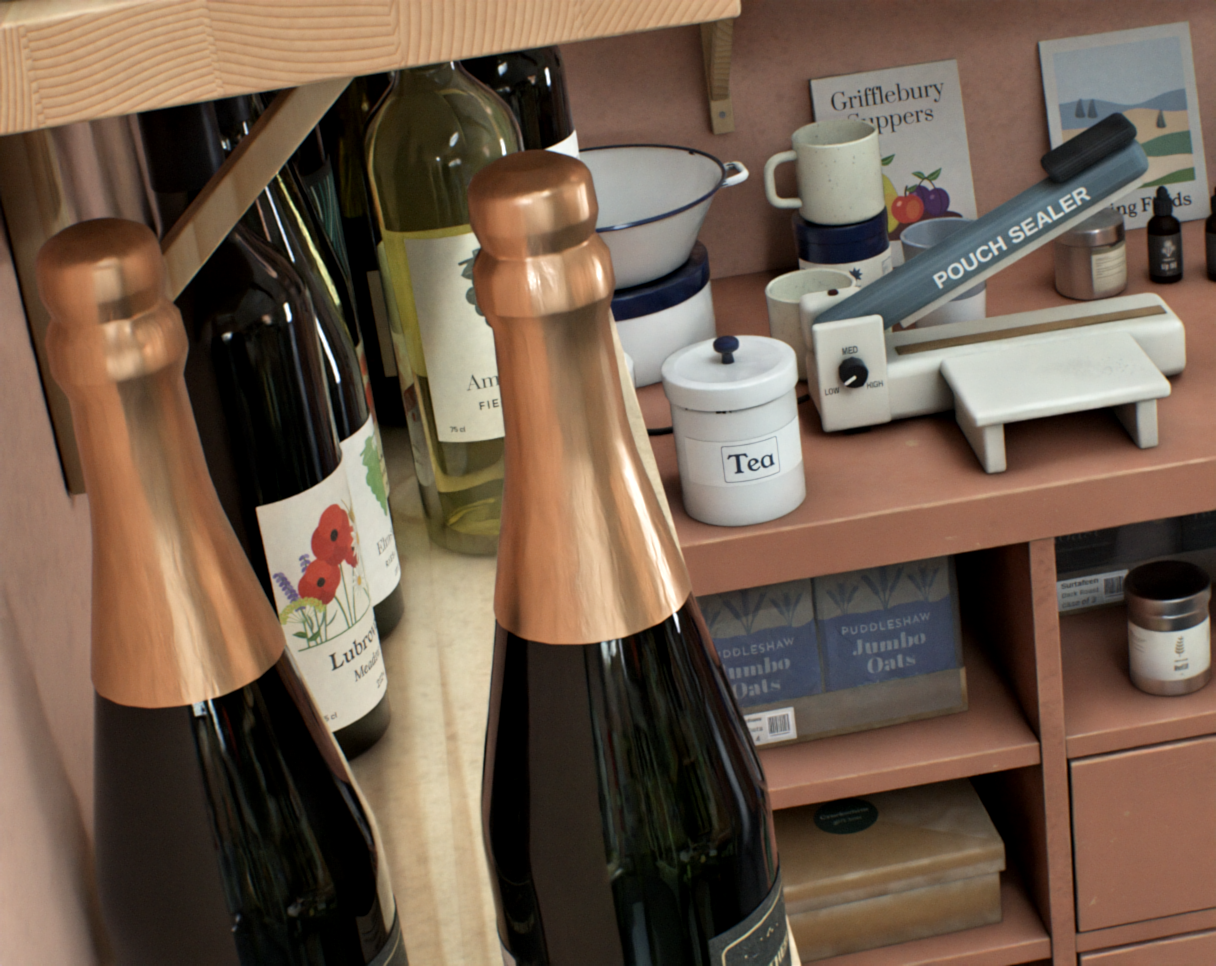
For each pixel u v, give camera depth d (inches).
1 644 27.25
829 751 86.17
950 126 98.54
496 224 25.54
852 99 98.08
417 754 40.37
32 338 32.05
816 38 97.85
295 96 31.07
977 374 83.08
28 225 31.22
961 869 88.15
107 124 41.97
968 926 89.46
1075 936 88.39
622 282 90.73
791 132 99.36
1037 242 84.42
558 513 26.71
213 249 31.80
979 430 81.53
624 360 54.44
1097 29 98.79
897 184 98.86
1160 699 86.26
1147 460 81.06
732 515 80.44
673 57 97.61
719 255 101.21
